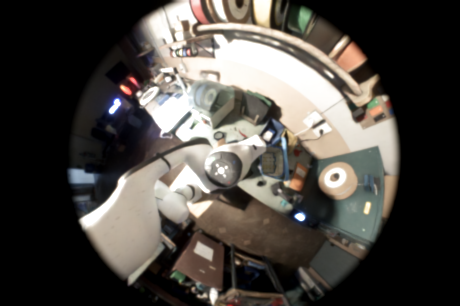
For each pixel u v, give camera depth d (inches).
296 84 10.97
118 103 29.02
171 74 26.72
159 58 18.62
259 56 9.99
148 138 54.10
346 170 7.55
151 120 58.13
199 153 7.73
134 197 2.42
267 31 3.23
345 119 7.79
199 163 7.59
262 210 47.49
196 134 21.91
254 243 41.50
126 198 2.06
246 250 39.87
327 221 7.47
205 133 22.06
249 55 10.68
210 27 4.15
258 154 9.96
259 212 47.16
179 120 22.13
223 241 41.37
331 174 10.55
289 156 21.84
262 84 16.12
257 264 29.12
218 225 44.18
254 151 9.95
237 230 43.87
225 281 29.53
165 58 18.22
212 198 23.96
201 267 16.86
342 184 7.35
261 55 9.61
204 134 21.99
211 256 24.95
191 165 7.75
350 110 5.87
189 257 18.79
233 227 44.30
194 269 14.64
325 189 10.37
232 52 11.35
